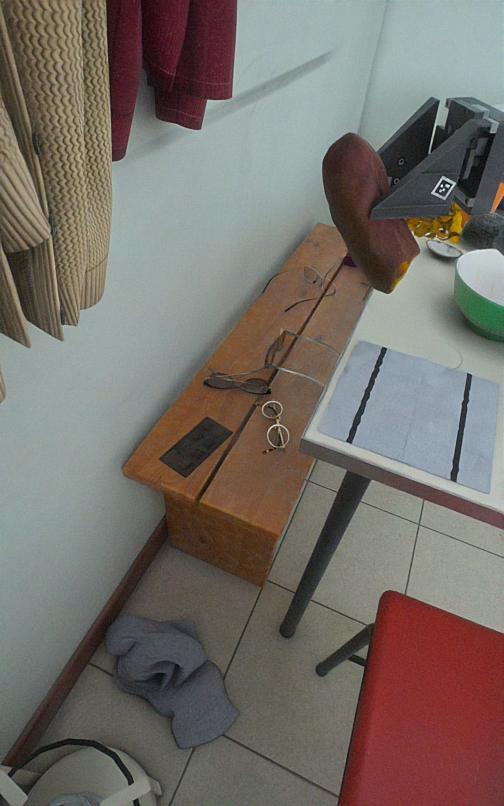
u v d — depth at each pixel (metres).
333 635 1.030
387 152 0.436
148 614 1.027
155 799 0.797
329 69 1.073
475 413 0.476
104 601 0.950
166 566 1.105
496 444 0.451
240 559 1.023
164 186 0.611
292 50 0.839
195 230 0.738
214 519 0.937
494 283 0.607
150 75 0.417
